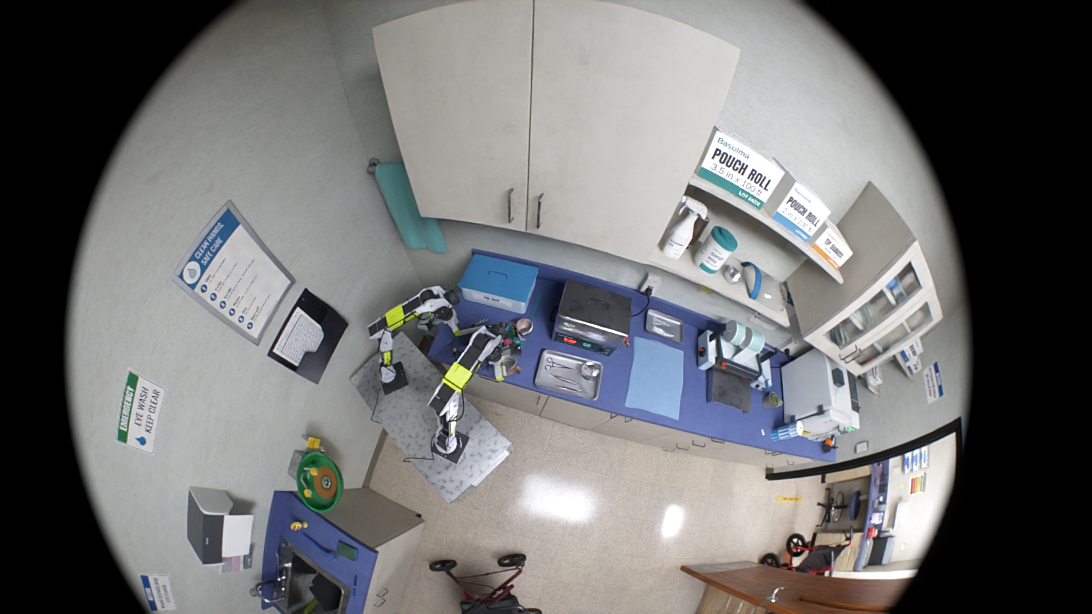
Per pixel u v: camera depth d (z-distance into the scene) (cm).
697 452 160.9
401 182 92.3
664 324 126.6
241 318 57.3
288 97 34.6
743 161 37.0
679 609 121.7
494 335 89.8
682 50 17.4
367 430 160.5
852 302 36.0
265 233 57.7
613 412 110.3
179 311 31.1
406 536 122.2
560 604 135.1
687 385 113.5
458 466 112.1
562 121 41.0
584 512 166.9
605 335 102.2
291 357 85.7
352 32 28.4
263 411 74.3
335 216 88.1
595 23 18.5
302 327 89.0
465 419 121.2
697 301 113.1
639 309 130.8
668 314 127.7
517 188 61.2
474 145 51.5
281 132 42.2
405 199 101.8
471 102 40.4
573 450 186.4
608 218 61.2
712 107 25.2
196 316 38.4
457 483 108.8
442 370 211.5
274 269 66.7
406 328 182.6
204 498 34.9
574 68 29.0
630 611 127.6
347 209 93.0
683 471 176.0
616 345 106.1
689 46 15.9
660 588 134.4
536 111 40.2
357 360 136.3
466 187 64.5
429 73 33.4
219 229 37.8
